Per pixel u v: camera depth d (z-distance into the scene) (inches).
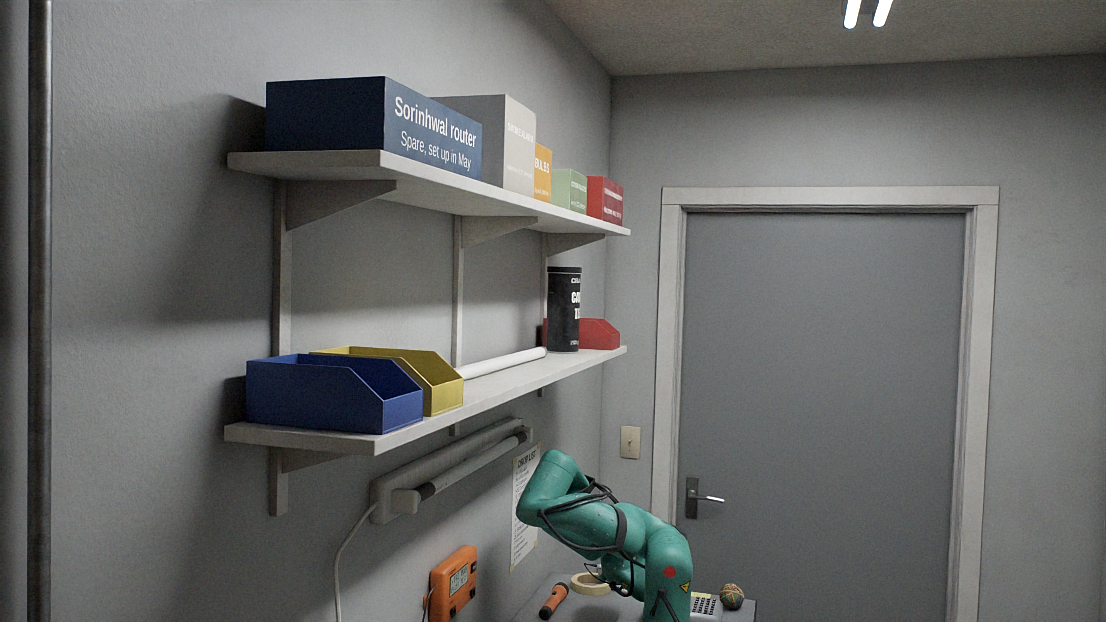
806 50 97.63
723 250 112.17
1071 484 97.88
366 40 49.35
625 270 113.20
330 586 47.86
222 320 37.90
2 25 26.95
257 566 41.14
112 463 32.05
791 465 110.37
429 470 57.67
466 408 44.99
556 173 69.36
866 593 108.03
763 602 112.02
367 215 50.28
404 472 54.19
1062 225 97.33
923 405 105.27
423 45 56.75
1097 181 96.13
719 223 112.22
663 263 111.13
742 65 105.26
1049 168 97.55
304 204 41.18
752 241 110.99
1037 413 98.72
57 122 29.08
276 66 41.03
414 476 55.38
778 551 111.22
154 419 34.08
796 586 110.66
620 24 89.64
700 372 113.61
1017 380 99.25
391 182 39.70
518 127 54.13
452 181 41.97
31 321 27.41
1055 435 98.22
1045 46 93.29
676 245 110.53
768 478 111.32
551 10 84.93
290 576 43.93
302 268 43.88
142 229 33.05
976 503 100.58
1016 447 99.51
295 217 41.36
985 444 100.08
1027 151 98.18
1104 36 89.01
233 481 39.10
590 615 81.47
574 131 95.38
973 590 100.98
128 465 32.83
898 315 105.83
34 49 27.04
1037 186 97.98
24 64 27.76
